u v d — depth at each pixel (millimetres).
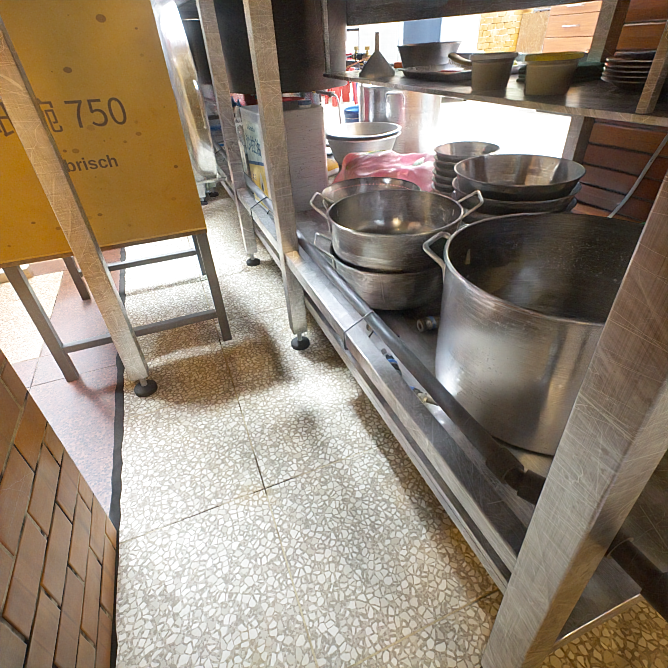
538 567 357
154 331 1093
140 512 766
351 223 1086
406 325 927
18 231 862
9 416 488
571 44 3396
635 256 212
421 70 1221
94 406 998
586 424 268
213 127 2658
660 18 990
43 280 1556
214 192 2311
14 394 512
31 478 499
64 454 607
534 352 544
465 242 756
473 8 1381
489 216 1051
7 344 1228
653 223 200
